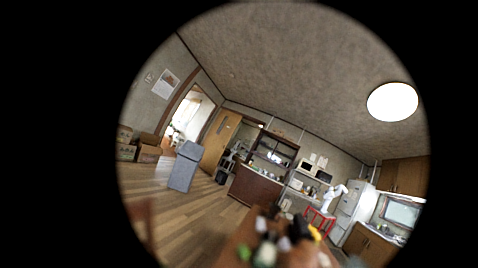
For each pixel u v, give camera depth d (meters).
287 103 1.761
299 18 0.414
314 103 1.412
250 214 0.637
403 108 0.504
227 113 2.581
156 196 0.733
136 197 0.502
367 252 0.851
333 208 2.145
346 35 0.390
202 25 0.563
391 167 1.277
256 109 2.578
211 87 1.999
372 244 0.867
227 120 2.548
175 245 0.462
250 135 4.408
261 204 1.831
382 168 1.498
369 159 1.907
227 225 1.102
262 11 0.415
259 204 1.832
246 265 0.250
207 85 1.859
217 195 1.691
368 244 0.928
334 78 0.841
